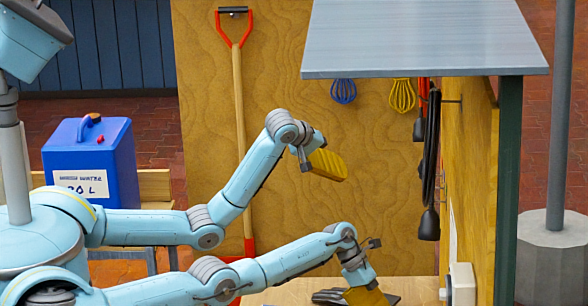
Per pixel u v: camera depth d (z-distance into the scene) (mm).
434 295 3008
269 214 3882
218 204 2759
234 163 3811
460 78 2221
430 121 2147
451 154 2526
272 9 3584
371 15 1809
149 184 3853
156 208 3822
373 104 3693
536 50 1585
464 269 1958
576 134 6454
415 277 3109
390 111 3700
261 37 3624
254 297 3042
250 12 3544
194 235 2762
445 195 2741
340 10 1848
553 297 4545
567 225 4657
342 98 3626
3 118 2240
